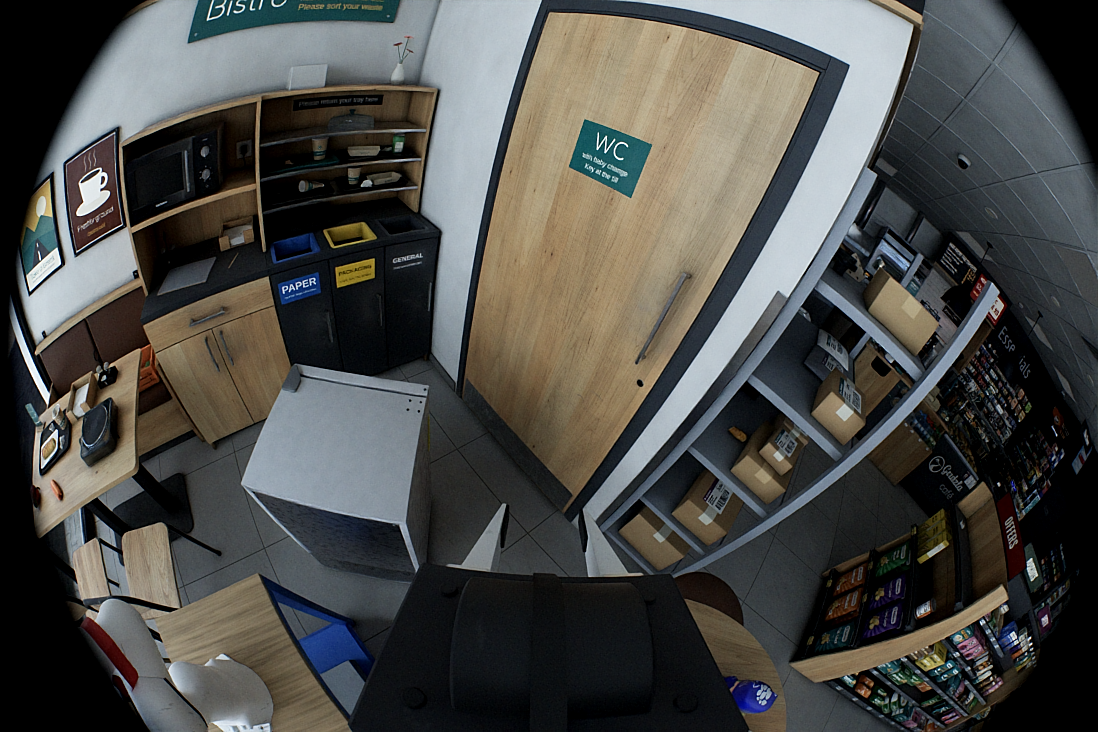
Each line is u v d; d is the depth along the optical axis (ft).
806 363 3.477
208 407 3.547
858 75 1.312
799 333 4.234
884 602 3.318
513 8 2.920
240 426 4.260
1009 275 5.317
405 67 4.283
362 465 2.573
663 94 2.427
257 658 0.984
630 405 3.906
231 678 0.637
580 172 3.311
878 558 4.517
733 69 1.946
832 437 2.661
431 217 5.569
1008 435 7.885
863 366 9.620
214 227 3.448
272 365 4.321
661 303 3.229
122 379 1.863
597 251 3.527
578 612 0.231
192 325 2.743
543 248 4.026
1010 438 8.181
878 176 11.447
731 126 2.189
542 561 4.993
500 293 4.868
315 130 3.669
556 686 0.171
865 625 3.266
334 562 3.412
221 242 3.304
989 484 5.927
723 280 2.726
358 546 2.849
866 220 13.101
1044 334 4.267
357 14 2.891
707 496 4.198
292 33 2.405
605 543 0.535
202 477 3.517
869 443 2.210
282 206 3.751
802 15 1.321
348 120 4.253
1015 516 1.674
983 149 2.341
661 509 4.402
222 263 3.226
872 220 13.282
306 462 2.369
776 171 2.133
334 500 2.256
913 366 1.882
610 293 3.597
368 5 2.876
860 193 1.756
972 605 1.439
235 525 3.373
